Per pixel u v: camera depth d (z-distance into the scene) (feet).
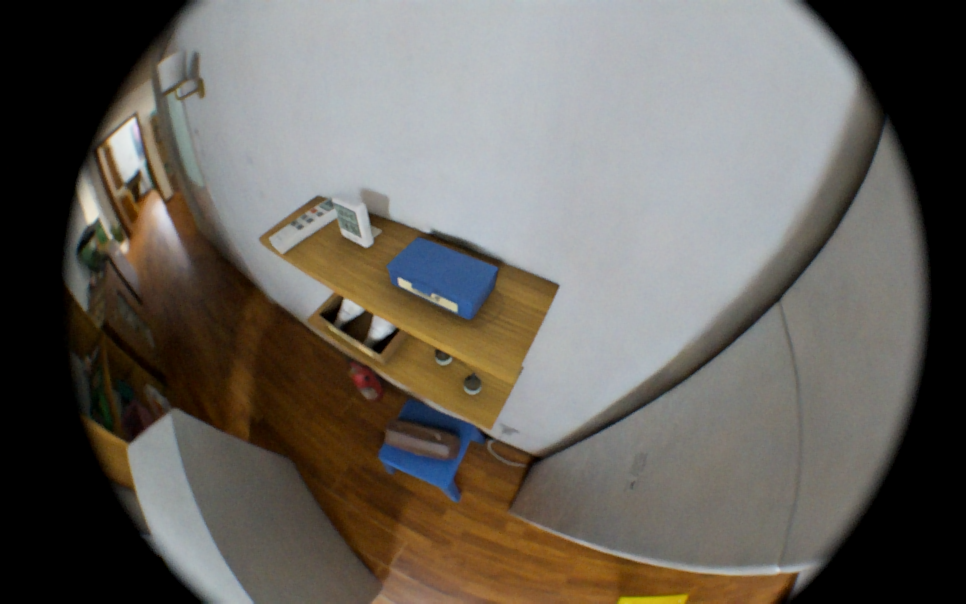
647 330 1.293
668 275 1.039
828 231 0.517
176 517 0.649
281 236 1.306
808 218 0.554
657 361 1.408
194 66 1.069
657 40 0.483
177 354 4.028
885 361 0.166
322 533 2.478
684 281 1.017
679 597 2.081
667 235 0.929
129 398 1.735
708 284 0.966
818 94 0.269
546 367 1.938
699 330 1.135
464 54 0.748
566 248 1.190
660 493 0.892
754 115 0.481
